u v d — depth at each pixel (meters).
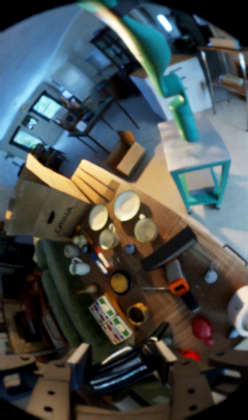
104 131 2.414
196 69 0.568
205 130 0.431
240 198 0.734
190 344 0.235
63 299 0.611
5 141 3.685
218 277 0.276
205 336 0.189
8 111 2.177
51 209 0.601
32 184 0.454
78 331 0.479
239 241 0.681
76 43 0.981
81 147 2.887
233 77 0.339
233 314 0.151
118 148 1.583
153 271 0.424
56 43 0.869
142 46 0.097
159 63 0.146
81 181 0.866
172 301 0.344
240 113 0.699
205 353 0.182
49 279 0.713
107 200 0.669
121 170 1.404
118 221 0.587
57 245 0.906
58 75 1.978
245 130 0.686
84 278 0.630
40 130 4.442
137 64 1.126
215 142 0.394
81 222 0.764
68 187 0.732
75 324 0.504
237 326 0.113
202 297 0.287
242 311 0.123
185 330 0.273
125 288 0.436
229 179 0.826
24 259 2.301
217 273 0.282
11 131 3.620
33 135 4.463
